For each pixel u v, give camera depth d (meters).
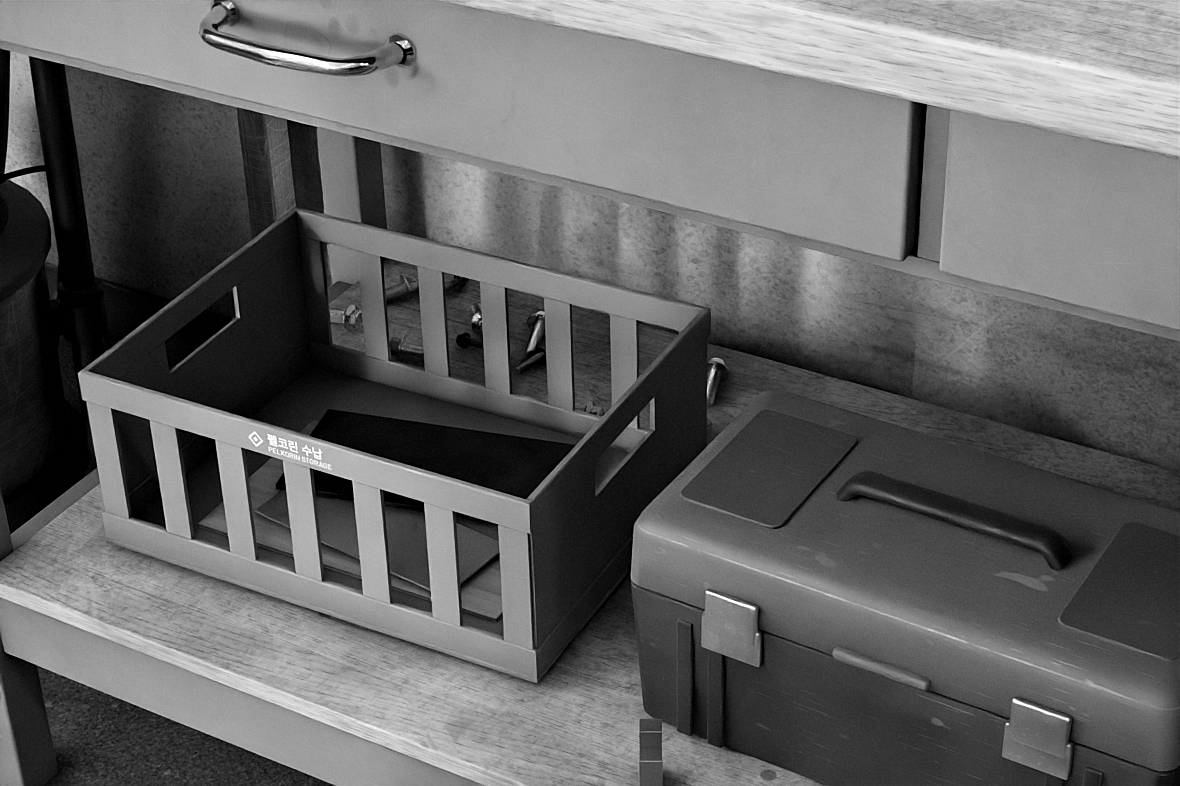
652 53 1.218
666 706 1.623
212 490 1.877
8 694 1.875
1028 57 1.044
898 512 1.545
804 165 1.204
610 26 1.154
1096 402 1.960
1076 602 1.454
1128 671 1.399
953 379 2.025
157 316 1.807
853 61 1.091
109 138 2.429
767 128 1.204
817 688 1.527
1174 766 1.401
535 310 2.133
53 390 2.203
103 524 1.859
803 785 1.579
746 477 1.581
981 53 1.054
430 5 1.279
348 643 1.722
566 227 2.166
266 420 1.964
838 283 2.037
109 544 1.835
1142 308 1.142
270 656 1.711
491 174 2.181
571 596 1.688
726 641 1.543
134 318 2.541
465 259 1.889
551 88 1.264
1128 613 1.444
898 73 1.082
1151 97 1.021
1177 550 1.499
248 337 1.934
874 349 2.053
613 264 2.159
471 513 1.610
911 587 1.475
